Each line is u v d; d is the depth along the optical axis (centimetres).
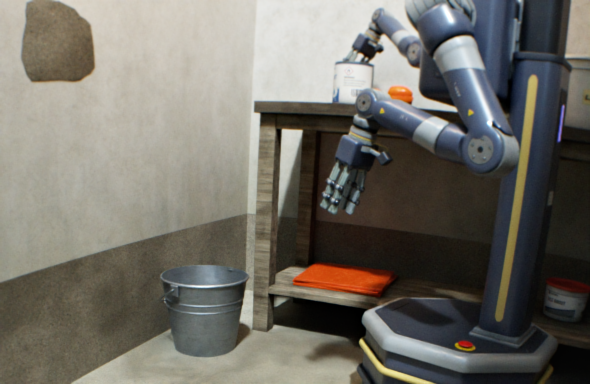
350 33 198.0
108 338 168.3
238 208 232.9
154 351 181.1
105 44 134.5
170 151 177.2
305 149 214.2
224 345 180.1
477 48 97.5
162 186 177.9
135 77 150.4
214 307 170.3
